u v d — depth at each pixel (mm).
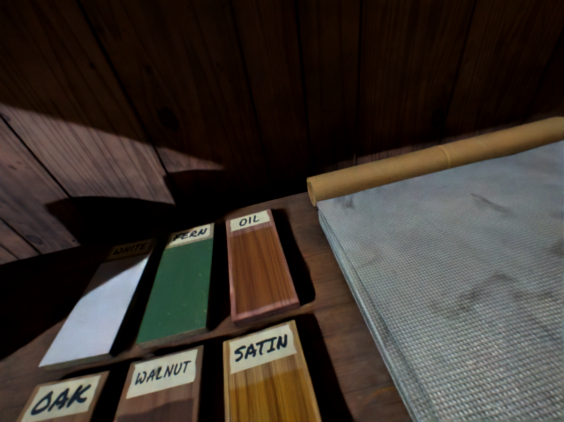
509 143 335
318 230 310
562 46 438
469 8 379
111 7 311
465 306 177
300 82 401
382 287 200
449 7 373
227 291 261
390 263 216
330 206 292
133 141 412
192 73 368
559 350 148
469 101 471
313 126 448
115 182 449
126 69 352
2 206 440
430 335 166
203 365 197
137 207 487
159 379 192
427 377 149
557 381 137
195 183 477
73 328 242
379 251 228
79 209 468
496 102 482
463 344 159
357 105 444
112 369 216
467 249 213
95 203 466
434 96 453
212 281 270
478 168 302
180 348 221
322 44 374
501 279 187
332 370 188
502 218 233
